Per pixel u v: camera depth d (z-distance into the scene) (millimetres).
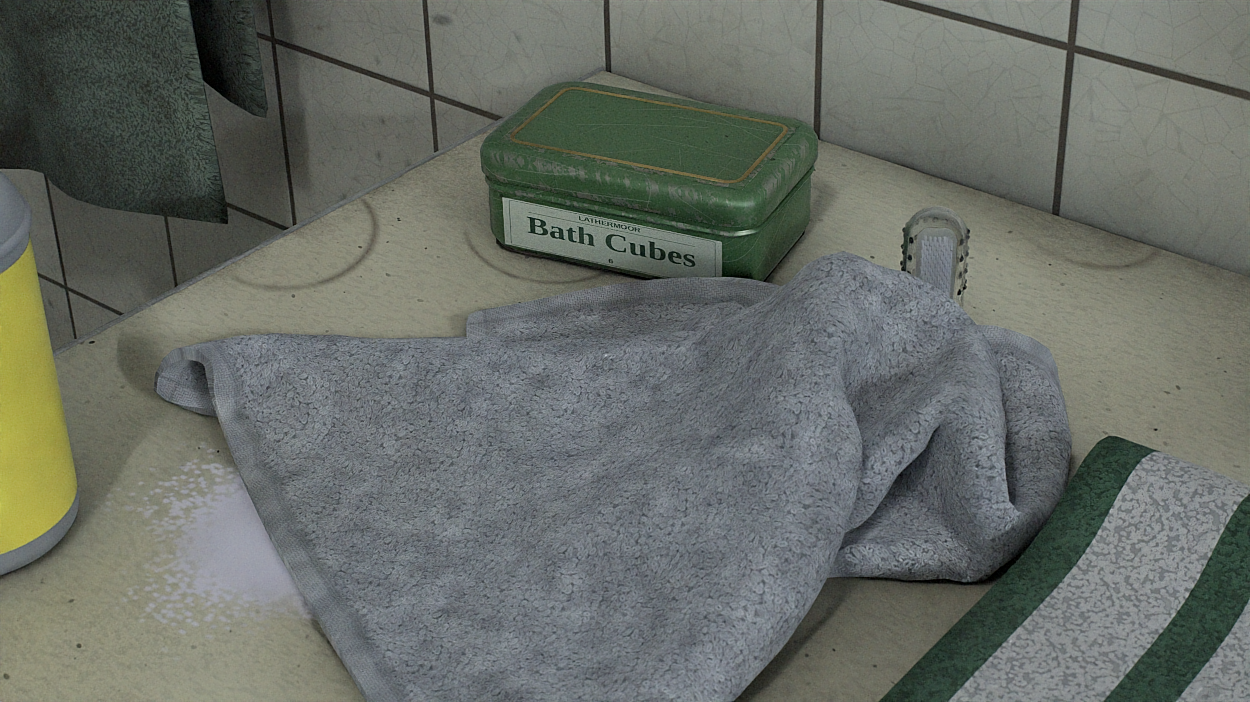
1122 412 679
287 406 670
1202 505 577
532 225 763
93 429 684
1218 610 558
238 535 633
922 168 829
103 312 1273
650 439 629
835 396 601
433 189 821
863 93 832
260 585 613
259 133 1097
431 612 593
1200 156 748
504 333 720
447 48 976
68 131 1027
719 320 682
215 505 646
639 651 562
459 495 634
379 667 574
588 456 633
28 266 592
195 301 752
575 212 751
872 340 633
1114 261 761
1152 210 770
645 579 581
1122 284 747
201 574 618
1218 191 749
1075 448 662
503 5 941
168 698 573
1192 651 548
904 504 620
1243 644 549
